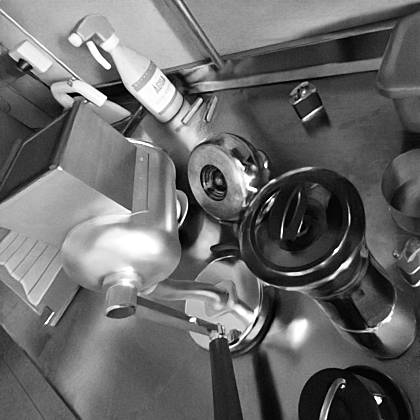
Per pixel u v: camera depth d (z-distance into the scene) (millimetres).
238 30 565
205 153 380
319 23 489
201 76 690
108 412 373
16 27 867
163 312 246
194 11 566
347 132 436
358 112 447
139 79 635
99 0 640
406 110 408
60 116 239
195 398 331
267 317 336
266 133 521
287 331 324
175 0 510
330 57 509
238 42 590
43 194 197
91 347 445
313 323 316
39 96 1272
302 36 523
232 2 517
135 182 251
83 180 199
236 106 613
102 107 812
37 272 611
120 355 411
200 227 473
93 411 384
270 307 341
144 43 703
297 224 128
